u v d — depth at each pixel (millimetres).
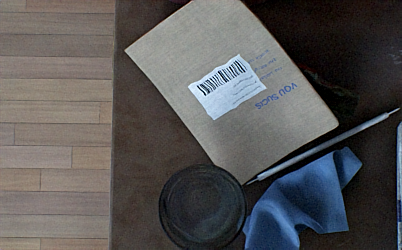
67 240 1519
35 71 1562
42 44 1569
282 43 653
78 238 1520
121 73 651
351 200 636
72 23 1574
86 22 1574
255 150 635
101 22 1574
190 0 622
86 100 1554
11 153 1541
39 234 1521
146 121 645
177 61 613
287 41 653
